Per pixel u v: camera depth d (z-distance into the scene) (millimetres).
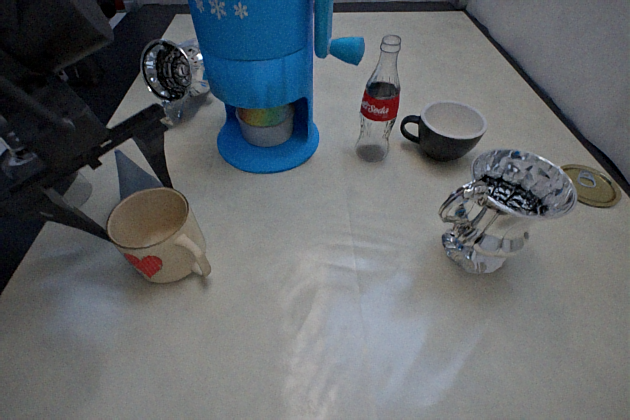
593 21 520
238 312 340
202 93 571
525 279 365
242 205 436
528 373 302
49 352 314
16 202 267
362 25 825
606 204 430
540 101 599
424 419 279
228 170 480
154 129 328
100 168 482
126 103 595
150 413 282
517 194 342
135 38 777
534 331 327
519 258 382
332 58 709
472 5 875
